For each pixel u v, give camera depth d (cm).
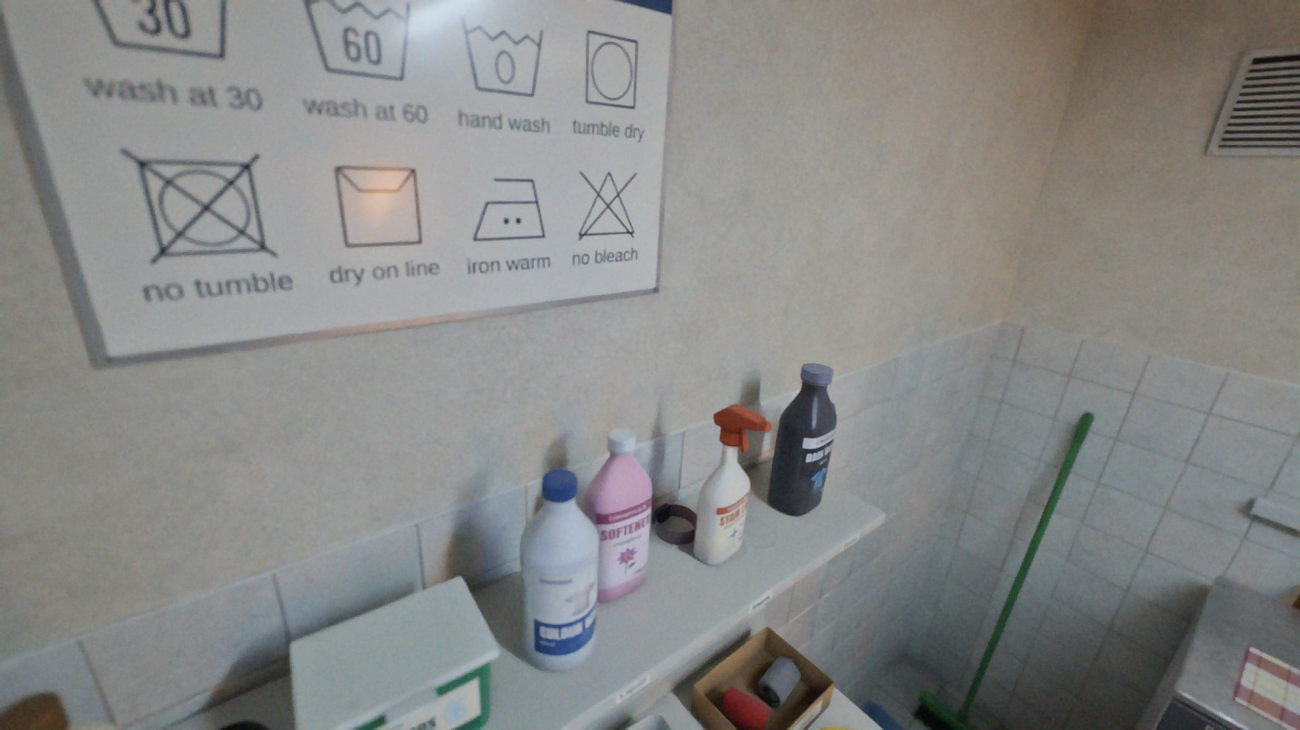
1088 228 154.9
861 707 174.8
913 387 147.6
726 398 98.5
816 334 110.6
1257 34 124.5
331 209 51.0
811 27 83.1
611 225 70.9
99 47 39.0
